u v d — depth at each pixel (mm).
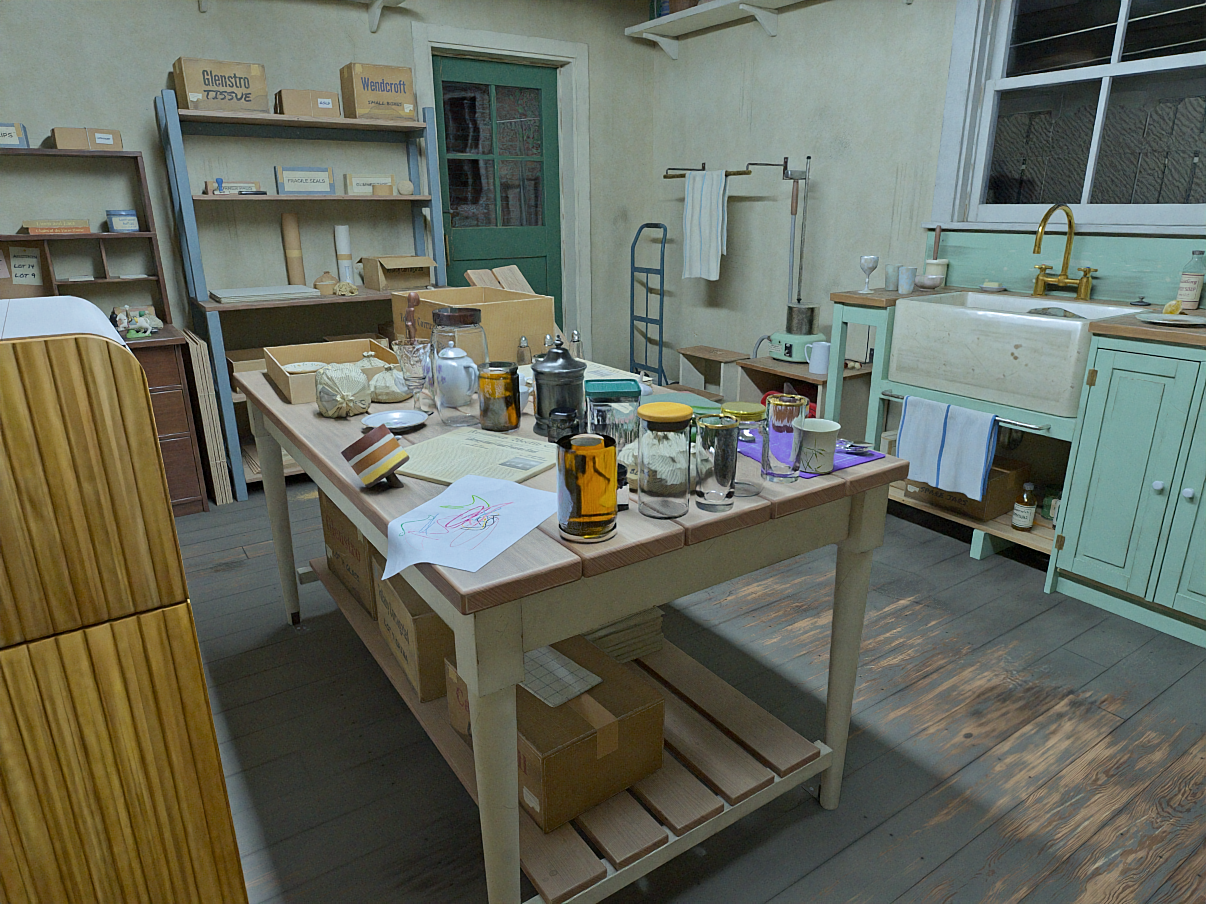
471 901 1455
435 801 1700
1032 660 2212
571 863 1306
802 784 1744
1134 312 2513
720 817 1438
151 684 1065
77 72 3149
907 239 3454
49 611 970
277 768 1802
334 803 1695
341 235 3775
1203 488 2171
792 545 1367
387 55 3794
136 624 1034
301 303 3362
